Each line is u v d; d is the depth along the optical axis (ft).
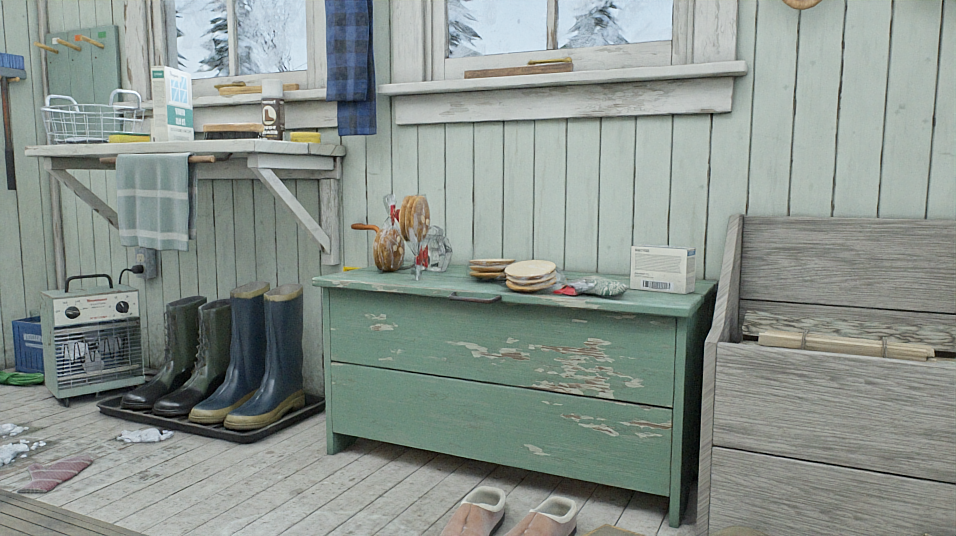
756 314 4.927
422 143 6.547
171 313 7.232
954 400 3.746
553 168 6.018
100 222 8.636
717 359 4.259
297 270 7.366
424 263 5.492
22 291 8.636
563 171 5.982
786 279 5.231
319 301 7.281
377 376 5.574
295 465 5.658
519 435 5.081
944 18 4.709
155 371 8.419
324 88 6.885
